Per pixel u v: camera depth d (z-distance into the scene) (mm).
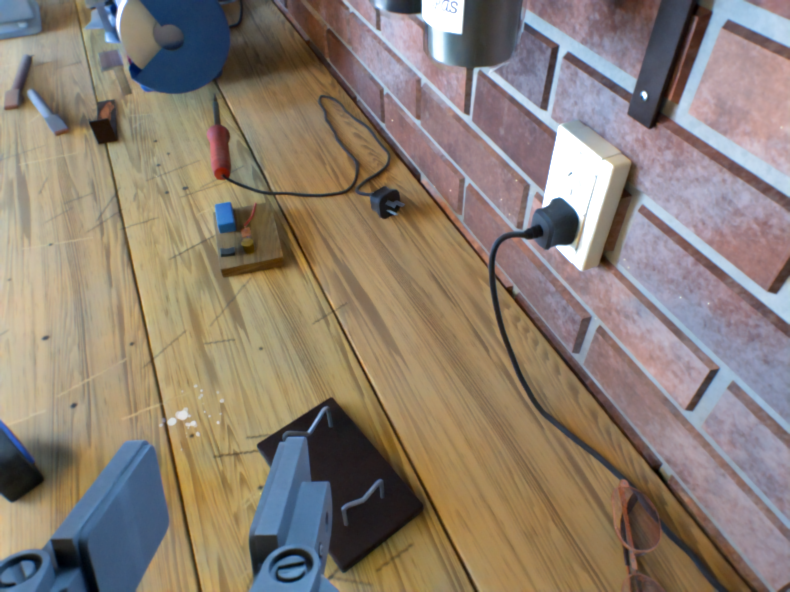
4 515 546
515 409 609
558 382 631
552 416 603
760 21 345
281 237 802
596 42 461
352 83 1039
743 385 441
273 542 131
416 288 731
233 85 1099
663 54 398
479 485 554
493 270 533
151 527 166
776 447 422
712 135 398
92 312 716
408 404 616
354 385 634
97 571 138
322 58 1166
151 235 811
